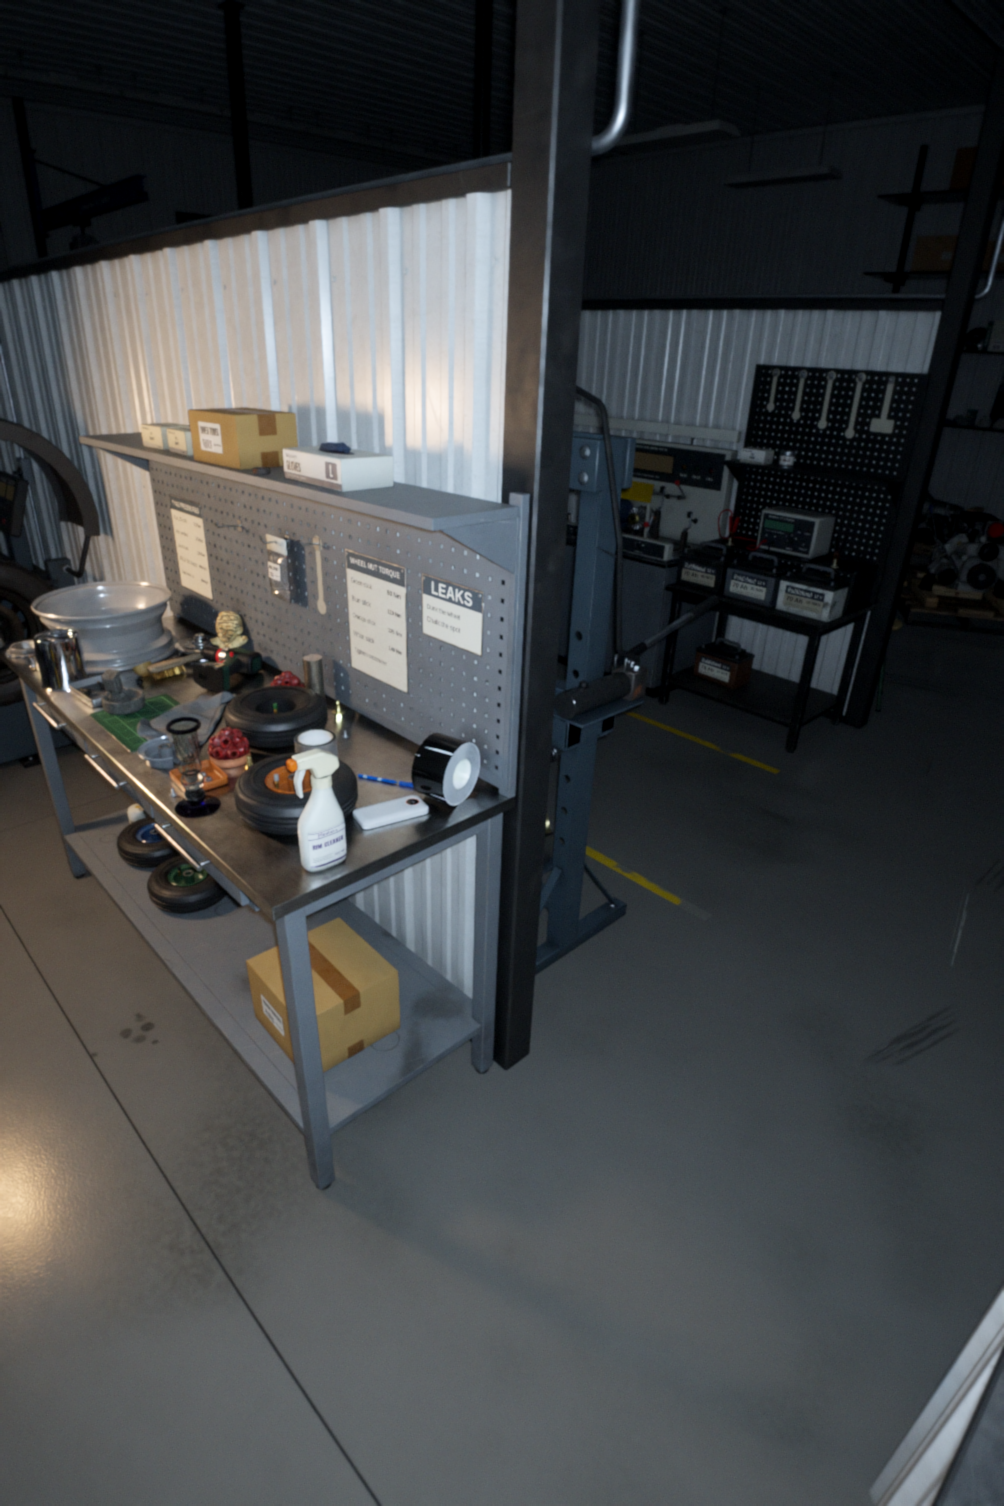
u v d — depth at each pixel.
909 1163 1.975
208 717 2.106
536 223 1.298
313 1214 1.823
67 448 3.349
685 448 4.490
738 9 6.211
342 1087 1.910
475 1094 2.143
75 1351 1.537
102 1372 1.507
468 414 1.548
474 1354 1.567
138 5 6.331
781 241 9.937
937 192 8.055
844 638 4.271
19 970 2.501
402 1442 1.427
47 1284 1.651
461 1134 2.030
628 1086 2.180
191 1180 1.887
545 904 2.612
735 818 3.471
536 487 1.483
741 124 9.367
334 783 1.653
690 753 4.026
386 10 6.482
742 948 2.706
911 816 3.526
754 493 4.342
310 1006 1.610
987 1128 2.070
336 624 2.075
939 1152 2.004
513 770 1.756
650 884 3.020
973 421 8.716
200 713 2.127
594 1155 1.985
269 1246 1.751
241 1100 2.099
